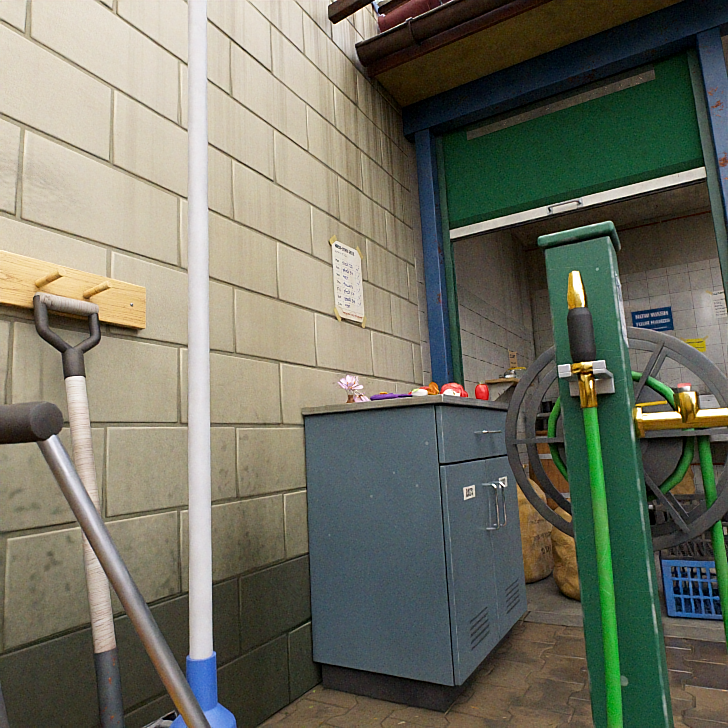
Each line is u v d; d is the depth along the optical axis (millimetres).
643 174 2331
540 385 1143
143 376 1279
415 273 2748
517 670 1727
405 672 1527
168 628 1254
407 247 2704
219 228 1559
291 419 1740
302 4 2109
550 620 2176
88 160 1220
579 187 2461
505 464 2035
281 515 1644
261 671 1486
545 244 796
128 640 1164
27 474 1027
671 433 876
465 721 1430
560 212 2478
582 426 751
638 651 689
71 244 1161
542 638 1989
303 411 1778
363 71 2507
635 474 712
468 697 1565
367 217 2369
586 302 716
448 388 2099
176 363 1368
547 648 1893
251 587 1492
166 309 1360
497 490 1915
